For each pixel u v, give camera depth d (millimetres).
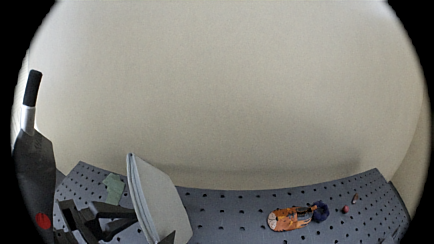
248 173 482
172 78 326
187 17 243
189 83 333
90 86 326
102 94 345
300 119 366
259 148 423
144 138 427
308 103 339
